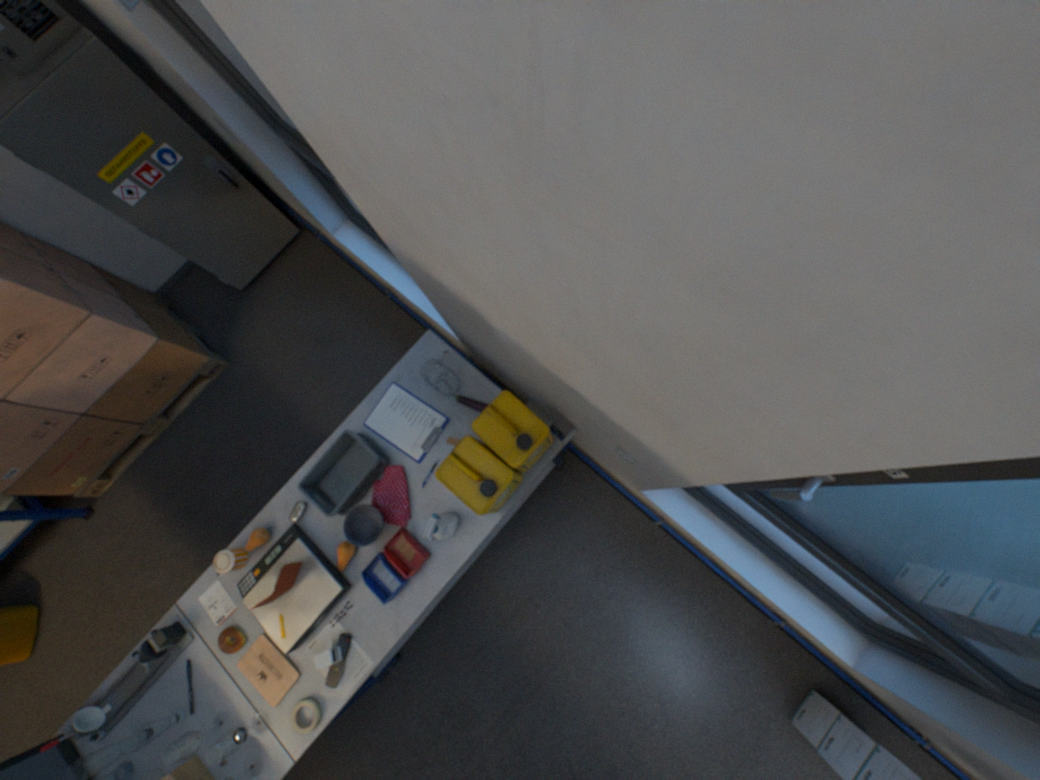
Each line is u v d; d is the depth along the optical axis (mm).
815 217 242
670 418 738
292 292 3021
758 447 568
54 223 2447
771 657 2192
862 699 2109
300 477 1814
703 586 2301
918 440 333
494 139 413
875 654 1690
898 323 260
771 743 2112
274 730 1604
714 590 2290
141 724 1665
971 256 202
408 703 2343
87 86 1845
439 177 591
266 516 1793
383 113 550
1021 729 1145
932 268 219
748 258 303
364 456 1786
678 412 682
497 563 2451
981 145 168
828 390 362
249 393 2882
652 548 2372
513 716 2270
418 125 506
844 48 173
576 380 1021
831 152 208
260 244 2890
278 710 1618
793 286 295
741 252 303
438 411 1804
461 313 1438
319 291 2996
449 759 2260
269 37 619
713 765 2120
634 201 340
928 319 244
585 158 340
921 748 1929
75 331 2128
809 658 2172
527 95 329
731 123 232
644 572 2350
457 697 2321
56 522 2836
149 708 1675
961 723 1272
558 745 2216
